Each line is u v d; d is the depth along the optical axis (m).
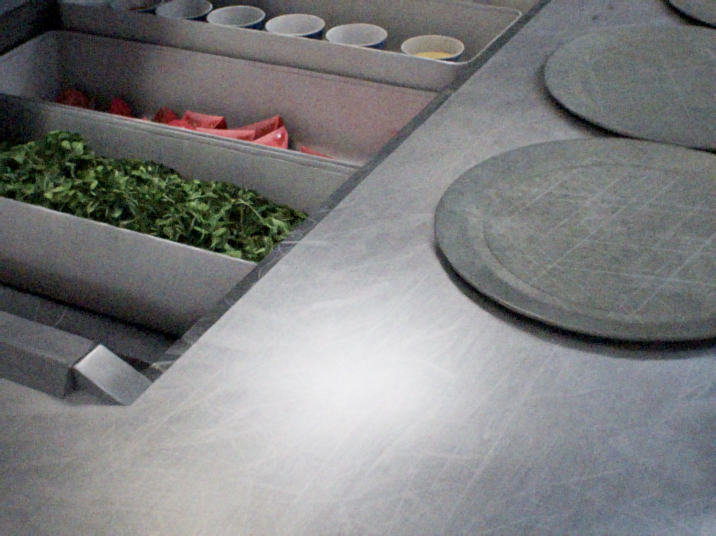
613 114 1.037
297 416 0.701
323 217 0.901
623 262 0.831
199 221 1.027
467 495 0.639
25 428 0.695
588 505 0.629
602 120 1.017
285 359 0.749
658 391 0.711
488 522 0.621
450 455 0.668
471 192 0.915
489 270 0.823
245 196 1.086
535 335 0.764
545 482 0.646
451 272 0.831
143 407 0.711
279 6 1.438
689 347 0.748
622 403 0.702
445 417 0.697
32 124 1.213
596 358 0.741
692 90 1.083
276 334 0.773
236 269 0.934
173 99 1.348
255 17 1.423
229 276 0.941
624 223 0.877
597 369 0.731
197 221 1.022
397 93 1.208
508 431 0.684
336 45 1.224
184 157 1.136
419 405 0.707
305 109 1.270
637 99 1.067
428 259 0.846
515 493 0.639
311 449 0.675
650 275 0.816
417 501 0.637
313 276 0.831
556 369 0.733
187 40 1.310
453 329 0.772
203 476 0.658
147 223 1.050
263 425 0.694
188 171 1.143
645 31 1.198
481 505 0.632
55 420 0.701
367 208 0.911
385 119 1.230
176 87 1.337
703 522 0.614
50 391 0.722
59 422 0.700
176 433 0.690
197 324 0.784
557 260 0.836
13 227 1.038
